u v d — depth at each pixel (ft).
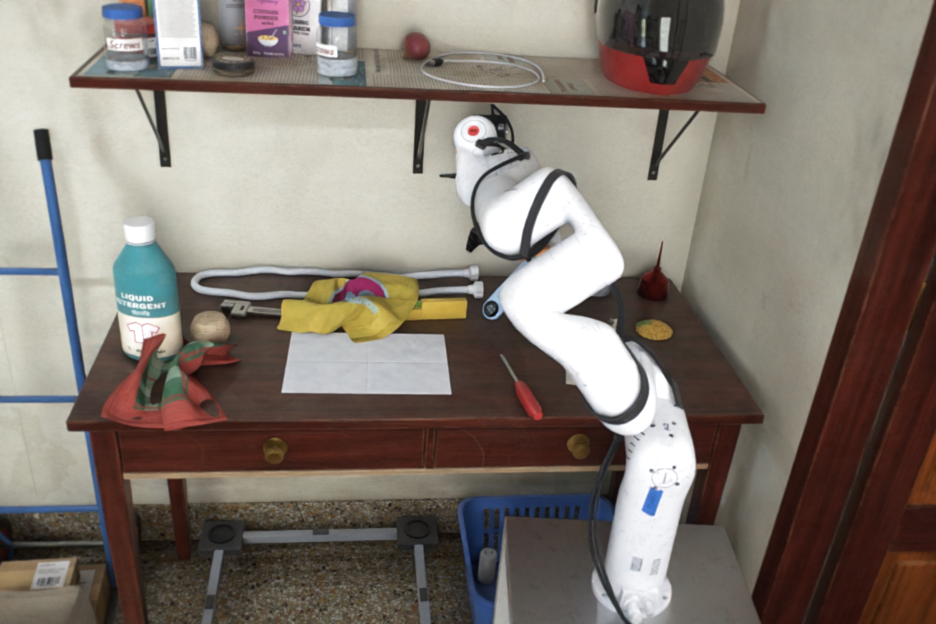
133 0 5.231
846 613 5.650
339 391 5.109
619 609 4.330
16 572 6.390
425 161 6.171
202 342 5.062
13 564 6.453
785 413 5.243
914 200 4.193
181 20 4.845
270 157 6.028
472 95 4.985
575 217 3.918
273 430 4.963
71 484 7.138
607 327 3.880
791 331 5.179
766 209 5.501
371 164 6.136
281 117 5.905
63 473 7.078
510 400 5.155
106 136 5.828
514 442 5.201
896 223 4.243
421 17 5.698
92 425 4.706
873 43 4.370
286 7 5.194
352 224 6.334
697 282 6.586
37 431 6.860
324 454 5.084
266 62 5.229
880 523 5.286
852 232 4.553
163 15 4.804
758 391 5.592
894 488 5.158
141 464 4.971
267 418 4.833
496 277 6.563
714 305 6.277
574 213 3.920
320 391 5.095
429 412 4.992
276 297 6.014
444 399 5.116
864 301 4.446
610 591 4.372
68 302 5.738
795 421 5.125
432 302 5.874
